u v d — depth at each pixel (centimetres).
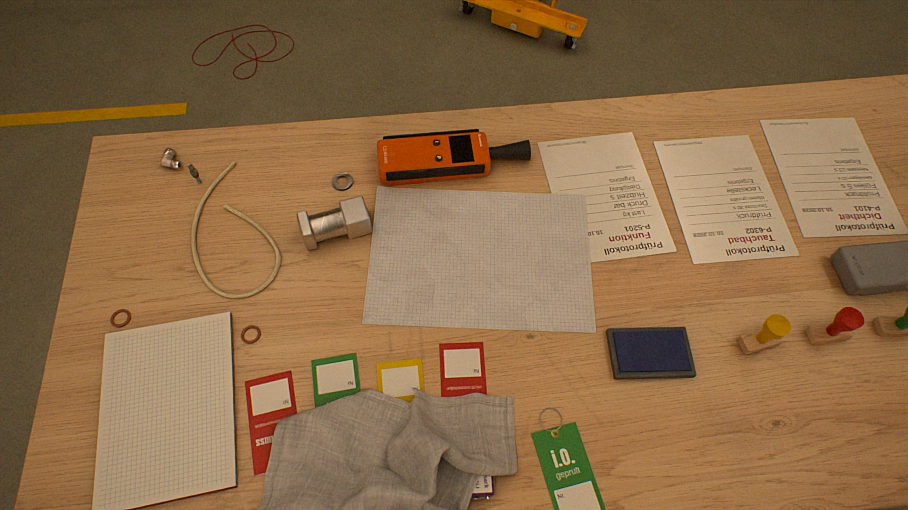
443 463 70.4
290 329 78.0
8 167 197.6
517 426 72.8
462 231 85.6
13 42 224.0
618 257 84.1
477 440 69.7
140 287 80.3
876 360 78.0
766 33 236.3
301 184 88.8
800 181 91.1
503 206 87.8
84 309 78.7
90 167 89.3
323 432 70.1
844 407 75.0
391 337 77.8
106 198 86.8
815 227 87.3
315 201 87.5
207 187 88.2
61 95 212.6
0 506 149.9
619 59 227.9
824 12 242.7
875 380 76.7
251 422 72.2
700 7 242.6
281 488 68.0
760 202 89.1
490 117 95.8
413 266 82.7
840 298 82.1
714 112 97.4
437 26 234.0
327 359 76.1
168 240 83.8
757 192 90.0
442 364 76.2
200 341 76.2
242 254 83.1
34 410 161.0
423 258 83.4
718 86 222.5
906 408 75.1
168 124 207.8
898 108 98.7
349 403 72.5
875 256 81.9
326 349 76.8
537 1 235.2
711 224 87.1
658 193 89.6
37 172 197.0
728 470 71.0
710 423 73.6
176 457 69.6
